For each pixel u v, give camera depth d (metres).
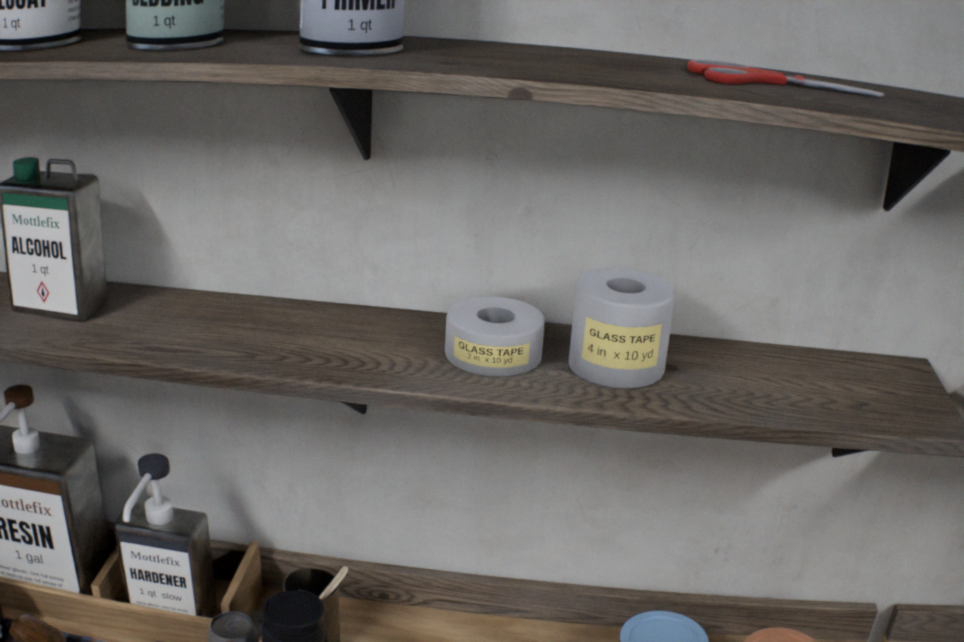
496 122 1.216
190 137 1.264
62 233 1.181
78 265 1.197
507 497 1.422
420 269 1.302
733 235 1.237
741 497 1.383
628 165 1.218
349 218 1.285
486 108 1.210
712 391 1.155
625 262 1.267
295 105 1.233
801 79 1.050
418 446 1.405
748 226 1.230
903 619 1.412
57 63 1.009
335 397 1.130
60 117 1.271
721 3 1.127
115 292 1.318
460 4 1.163
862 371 1.218
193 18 1.048
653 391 1.148
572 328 1.176
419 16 1.174
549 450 1.385
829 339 1.276
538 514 1.428
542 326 1.175
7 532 1.358
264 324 1.254
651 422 1.099
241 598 1.387
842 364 1.233
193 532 1.326
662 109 0.965
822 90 1.050
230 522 1.497
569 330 1.283
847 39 1.124
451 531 1.456
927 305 1.241
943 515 1.361
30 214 1.180
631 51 1.163
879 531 1.382
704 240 1.244
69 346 1.170
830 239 1.224
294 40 1.125
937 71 1.123
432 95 1.211
